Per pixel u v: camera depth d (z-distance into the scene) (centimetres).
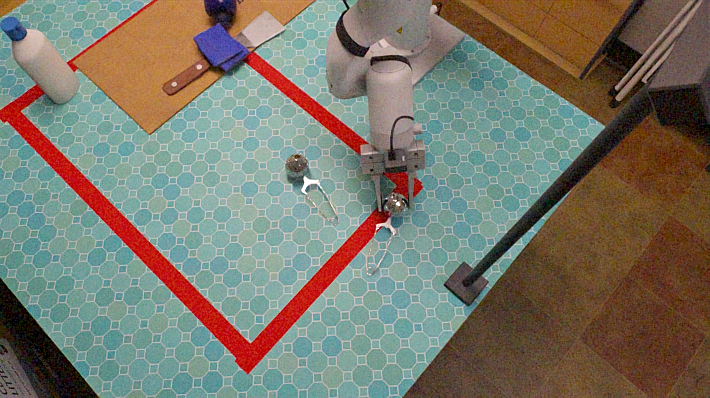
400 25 72.7
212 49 109.1
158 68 111.2
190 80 108.9
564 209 180.6
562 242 175.7
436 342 88.3
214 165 102.2
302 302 91.1
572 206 181.0
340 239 95.8
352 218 97.5
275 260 94.3
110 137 104.9
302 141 104.3
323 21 116.9
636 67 183.8
